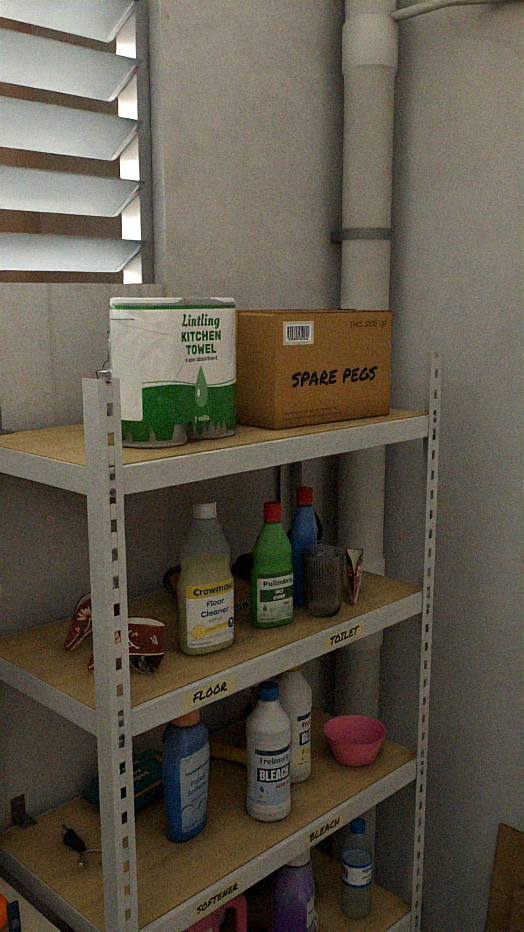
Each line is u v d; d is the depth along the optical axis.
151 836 1.584
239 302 1.868
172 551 1.828
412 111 1.967
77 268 1.697
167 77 1.659
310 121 1.946
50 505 1.603
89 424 1.173
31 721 1.637
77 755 1.724
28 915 1.424
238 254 1.847
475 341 1.935
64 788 1.712
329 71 1.967
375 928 1.875
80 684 1.352
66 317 1.574
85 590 1.685
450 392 1.998
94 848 1.550
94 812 1.658
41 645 1.504
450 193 1.928
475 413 1.960
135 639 1.367
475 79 1.848
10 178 1.502
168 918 1.378
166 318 1.298
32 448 1.334
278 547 1.559
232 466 1.344
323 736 1.944
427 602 1.785
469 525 2.011
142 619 1.395
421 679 1.808
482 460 1.964
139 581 1.776
